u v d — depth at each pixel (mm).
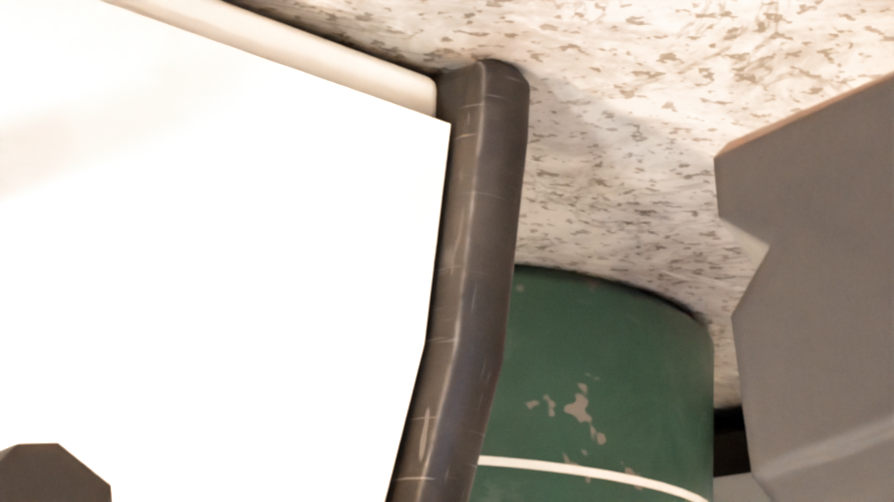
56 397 219
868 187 61
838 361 57
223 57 234
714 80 264
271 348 236
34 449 80
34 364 217
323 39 251
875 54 253
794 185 63
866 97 64
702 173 301
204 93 232
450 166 257
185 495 231
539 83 268
